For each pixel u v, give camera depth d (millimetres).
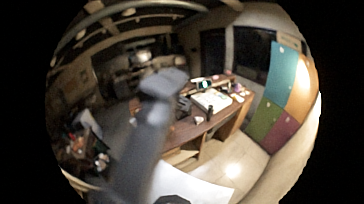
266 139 871
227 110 732
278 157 454
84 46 897
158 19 1758
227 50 1537
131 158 60
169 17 1740
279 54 392
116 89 2648
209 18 1378
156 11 1192
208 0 734
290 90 397
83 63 1419
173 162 784
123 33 1923
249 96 899
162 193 250
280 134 595
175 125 648
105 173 524
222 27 1275
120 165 52
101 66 3118
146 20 1608
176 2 730
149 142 74
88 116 1112
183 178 330
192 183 301
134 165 55
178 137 554
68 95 1241
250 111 1540
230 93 988
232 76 1182
